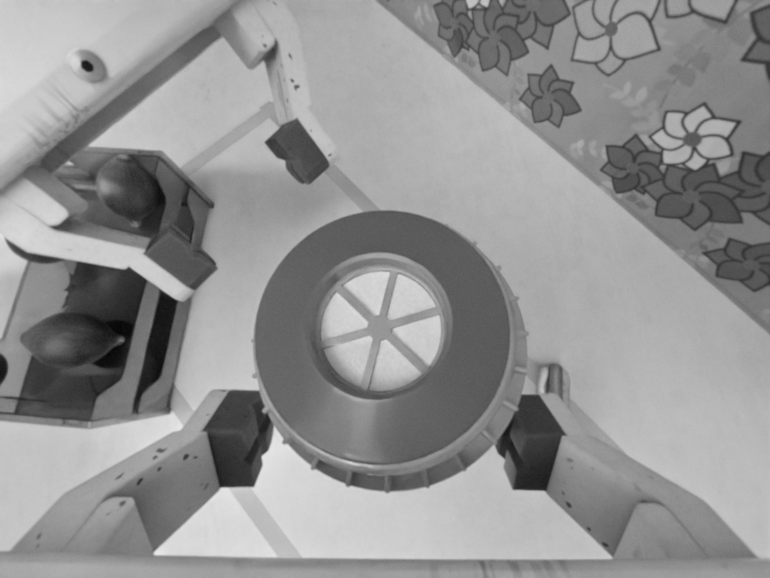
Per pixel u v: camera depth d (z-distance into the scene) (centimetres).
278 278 6.9
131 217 46.1
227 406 8.2
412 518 47.2
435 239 6.8
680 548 5.1
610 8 40.5
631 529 5.8
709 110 39.9
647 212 55.2
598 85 47.7
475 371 6.0
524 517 47.1
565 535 46.6
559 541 46.4
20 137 6.9
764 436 49.5
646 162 49.8
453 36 60.9
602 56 44.8
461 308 6.2
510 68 56.5
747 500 47.5
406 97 63.7
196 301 54.5
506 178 59.6
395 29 67.5
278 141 10.1
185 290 10.2
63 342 38.2
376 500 47.7
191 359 52.4
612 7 40.3
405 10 65.2
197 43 10.0
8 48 6.4
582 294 54.6
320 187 59.3
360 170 60.0
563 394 48.6
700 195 47.1
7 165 7.0
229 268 55.8
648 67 41.7
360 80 64.6
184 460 7.0
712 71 37.3
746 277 49.9
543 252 56.3
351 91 64.0
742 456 48.9
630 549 5.8
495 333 6.2
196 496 7.4
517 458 8.1
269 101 63.5
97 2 6.8
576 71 48.7
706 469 48.5
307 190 59.1
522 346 8.1
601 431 49.7
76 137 9.4
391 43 66.7
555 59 49.8
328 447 6.0
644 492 6.1
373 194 58.9
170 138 61.7
